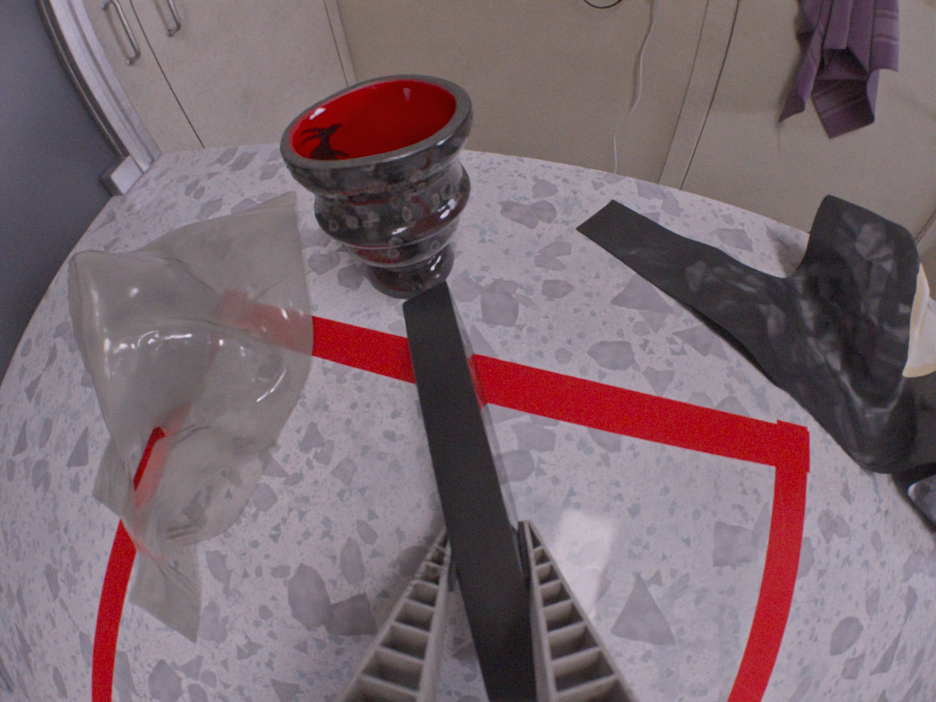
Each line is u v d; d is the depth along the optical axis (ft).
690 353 0.670
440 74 2.928
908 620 0.291
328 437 0.656
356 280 0.812
